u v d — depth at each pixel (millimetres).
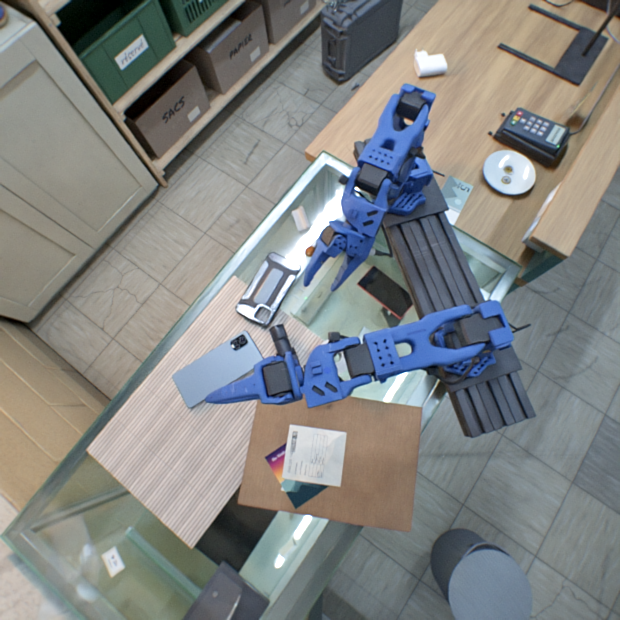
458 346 514
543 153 831
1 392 1057
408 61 960
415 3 2271
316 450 635
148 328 1689
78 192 1492
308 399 379
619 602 1342
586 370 1597
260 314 710
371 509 609
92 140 1412
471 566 1157
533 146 836
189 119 1825
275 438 639
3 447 853
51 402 1211
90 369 1639
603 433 1520
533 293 1704
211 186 1902
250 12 1853
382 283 957
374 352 391
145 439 647
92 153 1444
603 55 959
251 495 616
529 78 938
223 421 654
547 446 1510
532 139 829
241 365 674
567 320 1663
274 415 651
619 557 1386
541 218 667
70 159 1381
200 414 658
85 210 1571
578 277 1722
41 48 1086
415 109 495
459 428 1539
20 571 604
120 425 655
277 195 1878
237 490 821
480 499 1458
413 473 624
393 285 955
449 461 1502
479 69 949
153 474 630
